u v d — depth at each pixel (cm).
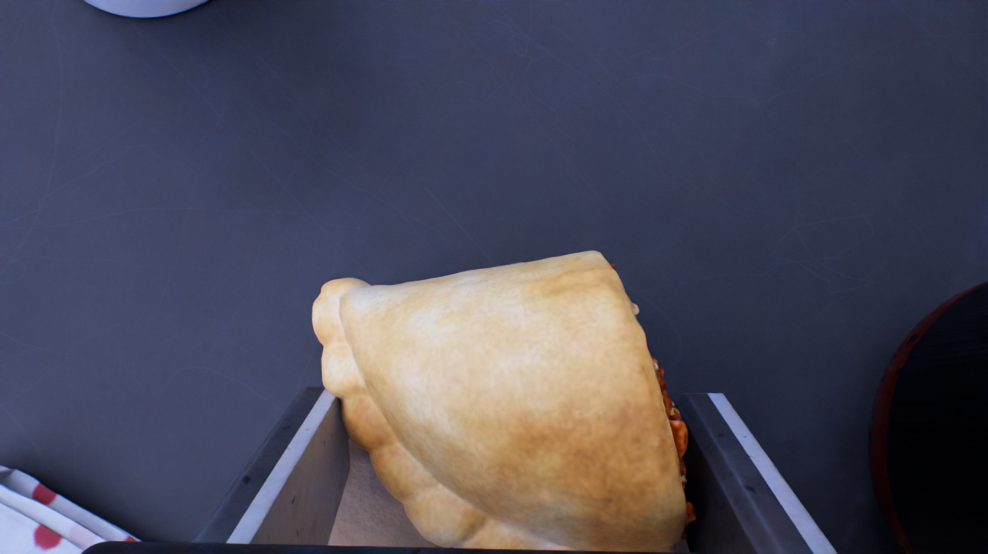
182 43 17.0
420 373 11.3
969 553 10.6
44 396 15.4
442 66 16.7
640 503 10.5
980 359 10.7
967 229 15.7
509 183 16.1
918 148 16.1
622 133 16.3
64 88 16.8
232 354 15.5
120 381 15.4
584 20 16.9
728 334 15.3
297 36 17.0
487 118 16.4
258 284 15.8
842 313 15.4
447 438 11.1
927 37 16.6
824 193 15.9
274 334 15.5
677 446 10.6
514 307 11.3
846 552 14.4
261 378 15.3
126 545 7.1
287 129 16.5
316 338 15.5
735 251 15.7
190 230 16.0
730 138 16.2
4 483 14.6
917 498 11.6
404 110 16.5
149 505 14.9
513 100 16.5
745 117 16.3
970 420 10.4
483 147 16.3
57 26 17.1
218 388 15.3
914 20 16.7
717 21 16.8
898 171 16.0
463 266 15.7
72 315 15.7
